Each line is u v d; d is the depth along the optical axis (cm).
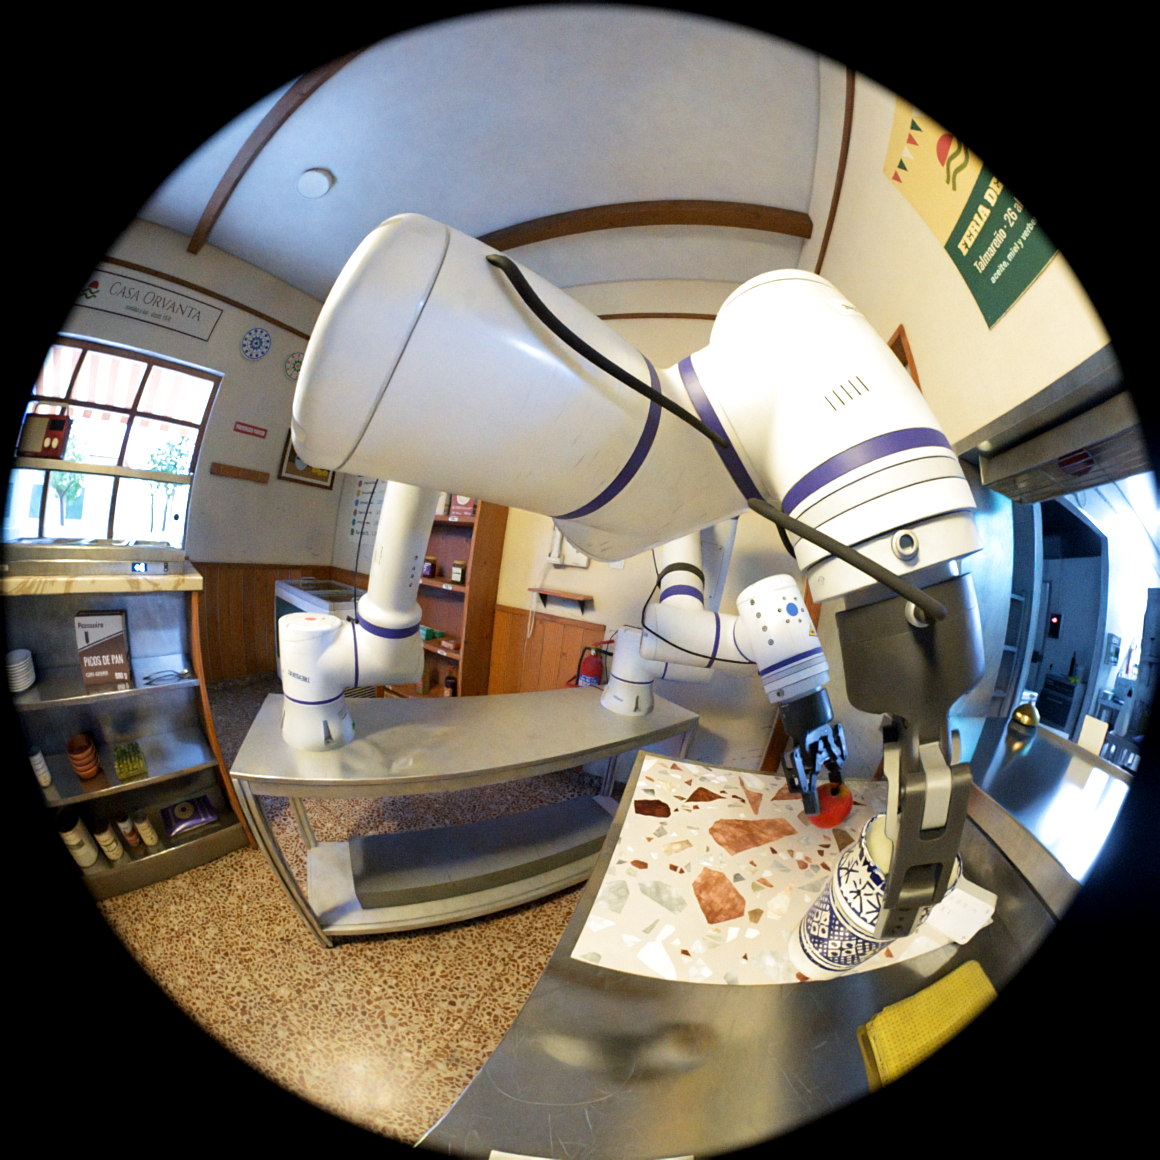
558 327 7.7
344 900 53.6
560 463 11.4
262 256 74.0
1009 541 30.0
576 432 10.7
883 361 7.9
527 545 183.6
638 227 112.8
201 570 127.4
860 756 69.8
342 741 58.6
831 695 102.1
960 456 34.4
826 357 9.2
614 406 10.9
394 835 82.6
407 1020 25.6
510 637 187.1
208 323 72.1
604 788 146.7
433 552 203.6
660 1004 12.0
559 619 176.4
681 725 107.8
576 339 8.2
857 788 42.6
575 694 122.3
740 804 43.1
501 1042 7.4
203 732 60.9
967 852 14.1
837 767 34.2
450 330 6.4
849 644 11.3
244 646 166.5
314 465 8.2
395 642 65.7
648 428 12.5
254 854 56.0
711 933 19.7
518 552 185.4
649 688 112.8
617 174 75.9
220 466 127.6
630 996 13.1
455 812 130.7
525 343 7.9
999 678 101.2
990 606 33.0
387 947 50.0
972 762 19.6
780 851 31.0
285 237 69.8
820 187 42.9
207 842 40.3
